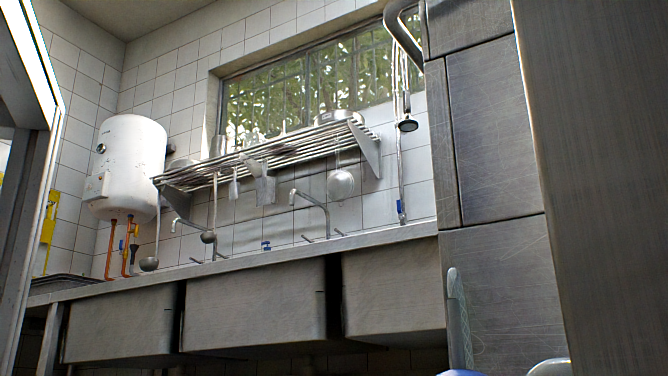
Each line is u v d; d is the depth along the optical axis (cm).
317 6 323.3
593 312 10.8
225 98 362.6
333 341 183.9
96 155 321.6
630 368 10.2
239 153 295.3
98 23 399.2
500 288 67.3
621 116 11.7
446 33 83.6
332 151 277.2
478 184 73.1
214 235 264.6
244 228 297.4
